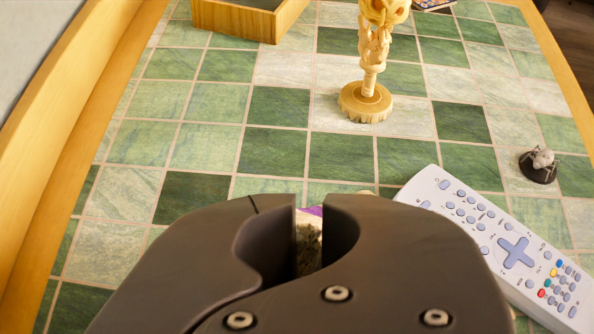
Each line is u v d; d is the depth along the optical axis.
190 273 0.082
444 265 0.084
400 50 0.510
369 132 0.428
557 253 0.323
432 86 0.473
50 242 0.345
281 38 0.516
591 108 1.843
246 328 0.066
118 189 0.379
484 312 0.068
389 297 0.074
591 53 2.135
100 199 0.372
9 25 0.327
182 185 0.384
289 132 0.425
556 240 0.356
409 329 0.065
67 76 0.399
